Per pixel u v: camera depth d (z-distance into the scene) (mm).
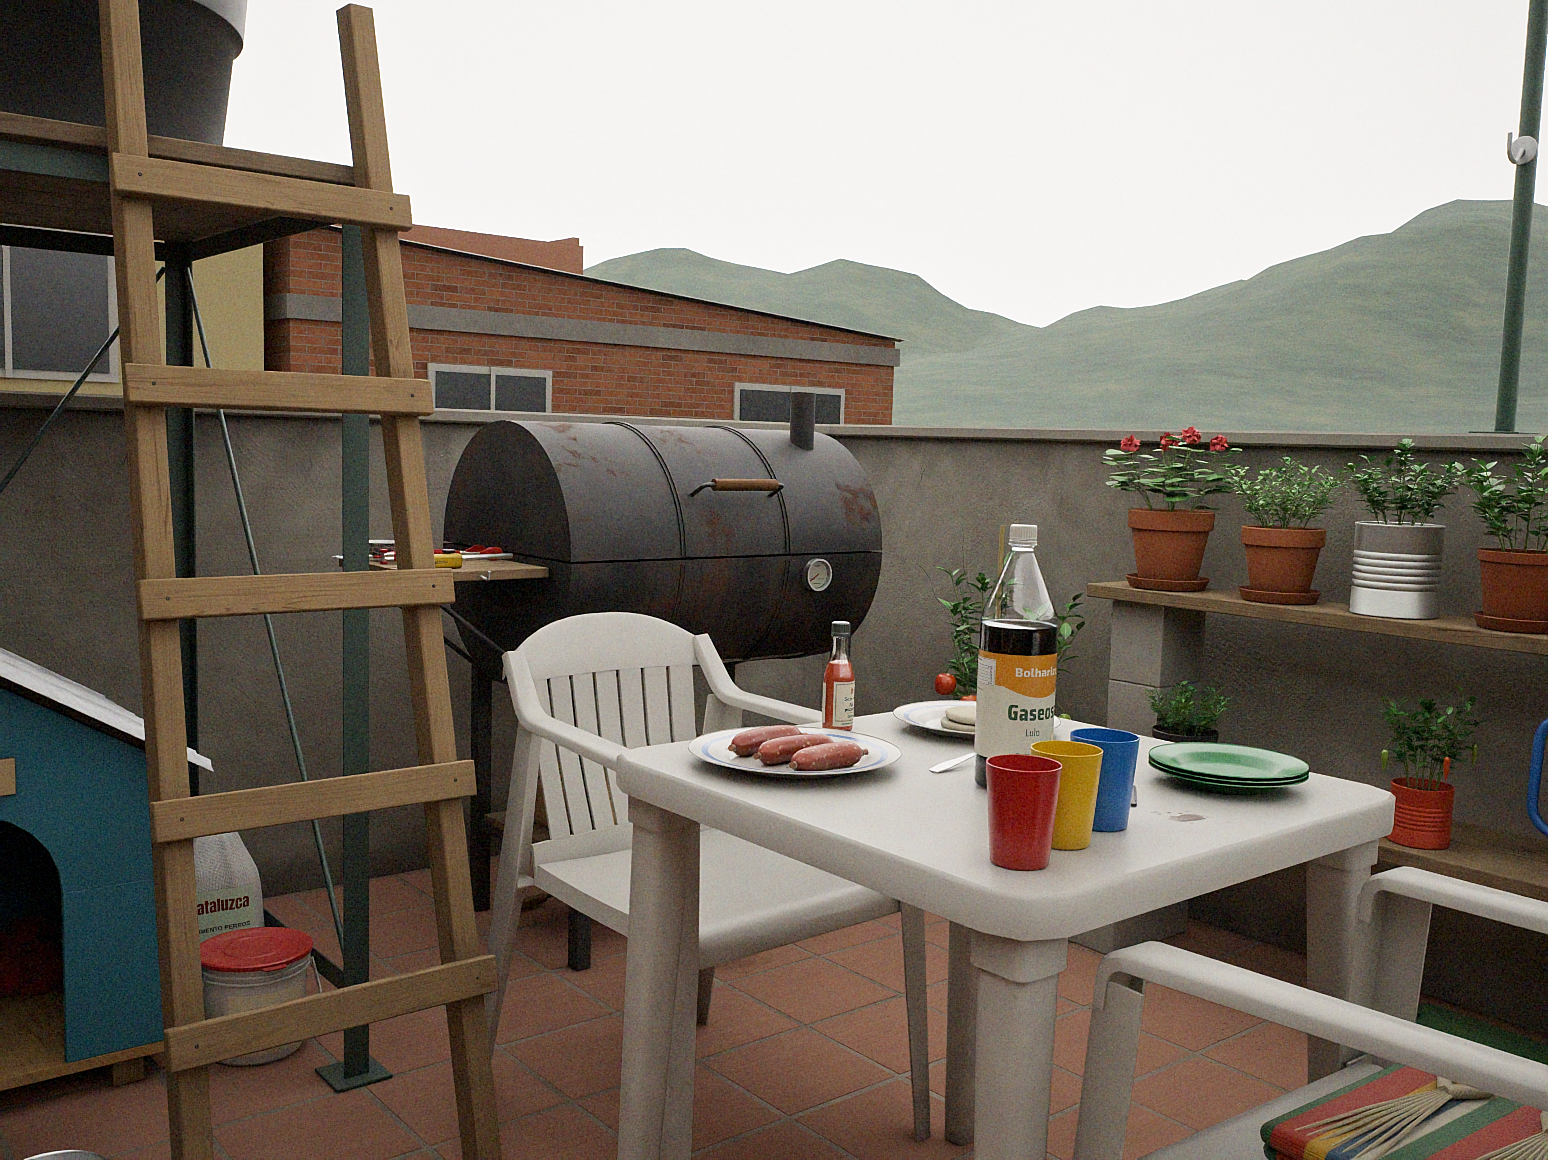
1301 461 3108
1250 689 3232
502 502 2981
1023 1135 1310
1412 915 1596
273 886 3340
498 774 3702
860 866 1414
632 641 2485
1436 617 2703
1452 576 2860
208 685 3198
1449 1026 2706
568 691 2384
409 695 3516
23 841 2874
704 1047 2579
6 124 1923
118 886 2311
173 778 1887
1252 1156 1401
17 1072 2250
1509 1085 1032
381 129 2211
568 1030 2636
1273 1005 1178
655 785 1697
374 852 3497
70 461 2968
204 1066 1864
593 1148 2201
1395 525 2671
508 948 2352
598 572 2815
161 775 1878
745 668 4206
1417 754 2648
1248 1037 2696
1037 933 1271
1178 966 1259
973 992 2203
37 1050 2331
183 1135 1837
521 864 2325
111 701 2836
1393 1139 1259
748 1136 2254
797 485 3190
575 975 2906
